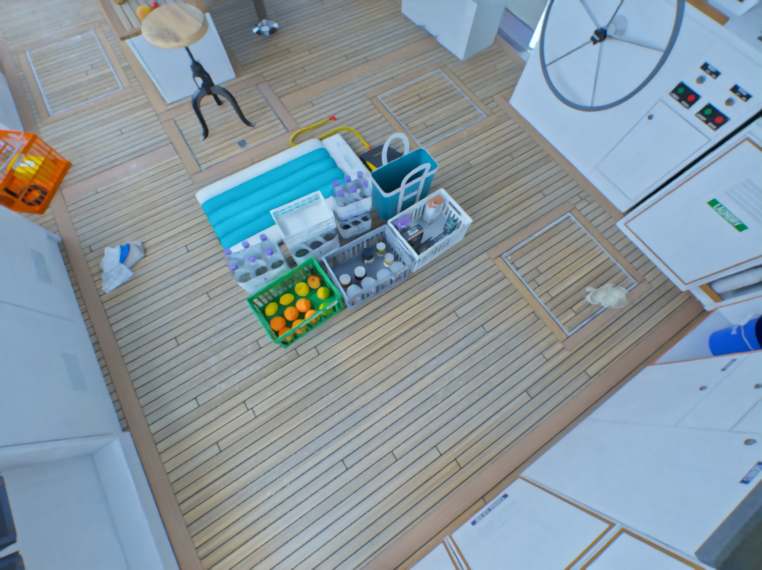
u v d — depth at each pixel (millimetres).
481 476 1481
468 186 2048
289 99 2260
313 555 1357
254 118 2189
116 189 1957
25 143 1868
